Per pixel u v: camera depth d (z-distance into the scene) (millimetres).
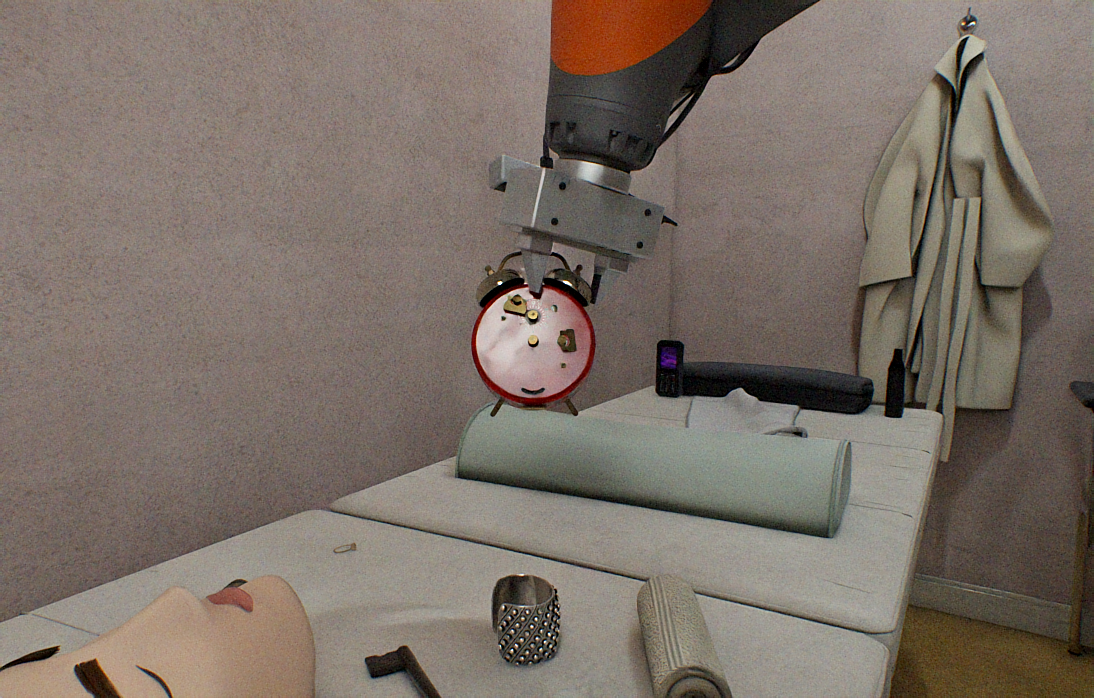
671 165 2390
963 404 2034
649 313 2328
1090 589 2039
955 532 2164
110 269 871
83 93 836
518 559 786
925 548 2204
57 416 835
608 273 692
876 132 2154
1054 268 1996
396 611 669
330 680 561
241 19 996
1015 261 1957
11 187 784
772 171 2294
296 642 457
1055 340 2011
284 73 1060
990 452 2103
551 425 1065
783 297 2315
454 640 619
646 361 2337
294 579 734
